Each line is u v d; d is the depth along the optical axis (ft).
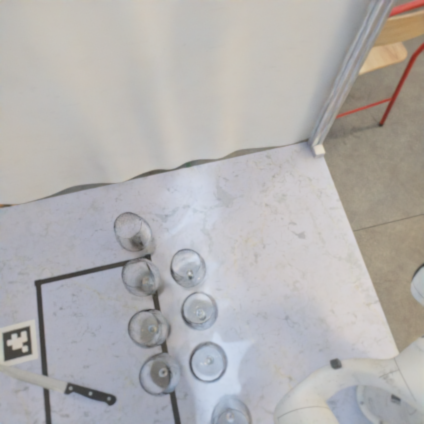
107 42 2.175
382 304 5.496
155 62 2.395
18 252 3.524
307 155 3.803
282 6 2.226
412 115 6.584
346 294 3.322
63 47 2.119
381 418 2.841
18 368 3.176
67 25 2.007
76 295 3.374
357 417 2.991
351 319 3.248
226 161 3.801
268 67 2.718
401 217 5.947
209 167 3.782
